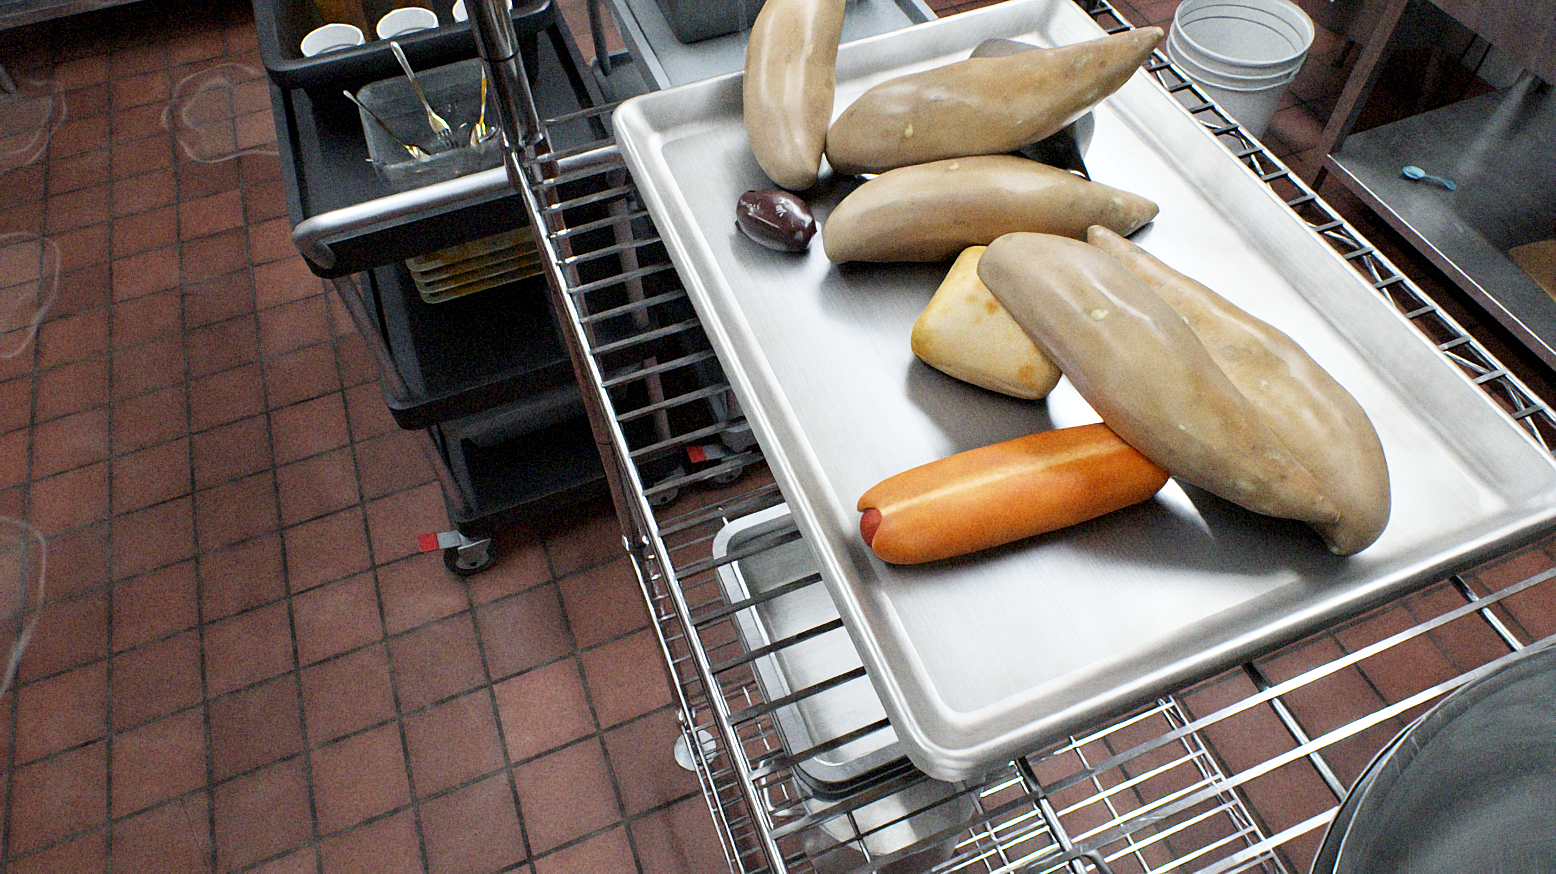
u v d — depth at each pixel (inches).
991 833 36.32
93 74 113.98
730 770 37.77
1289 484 16.57
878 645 16.09
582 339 22.16
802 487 17.92
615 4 59.42
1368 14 89.14
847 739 16.72
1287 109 104.58
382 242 48.97
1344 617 16.77
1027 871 15.44
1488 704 12.36
